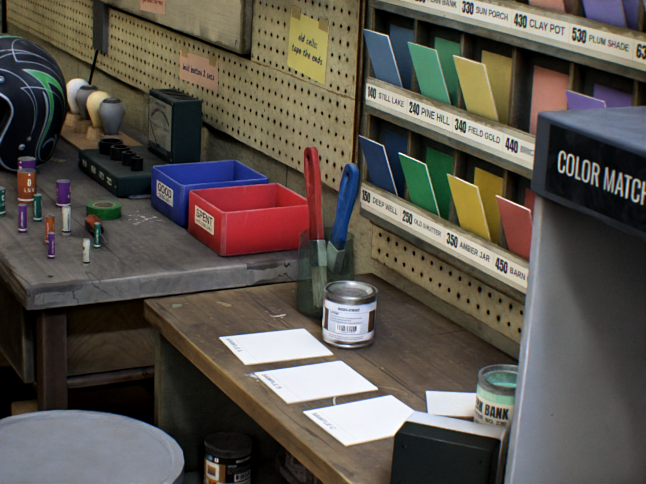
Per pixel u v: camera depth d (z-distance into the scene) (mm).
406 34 1933
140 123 3093
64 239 2249
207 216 2222
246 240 2193
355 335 1803
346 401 1637
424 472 1378
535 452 1270
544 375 1249
